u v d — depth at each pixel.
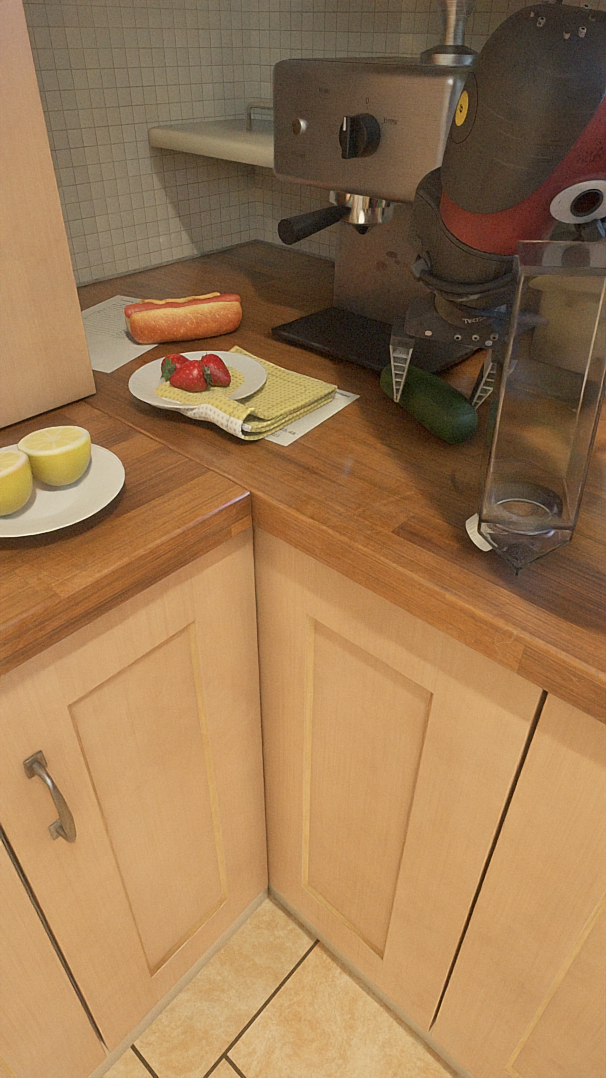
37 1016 0.719
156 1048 1.023
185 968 0.960
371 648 0.612
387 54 0.964
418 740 0.638
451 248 0.485
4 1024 0.679
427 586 0.502
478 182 0.425
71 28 0.896
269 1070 1.003
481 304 0.514
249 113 1.001
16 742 0.532
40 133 0.587
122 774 0.667
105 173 1.012
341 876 0.892
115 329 0.905
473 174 0.424
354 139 0.655
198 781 0.785
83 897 0.692
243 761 0.833
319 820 0.861
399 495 0.594
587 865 0.545
